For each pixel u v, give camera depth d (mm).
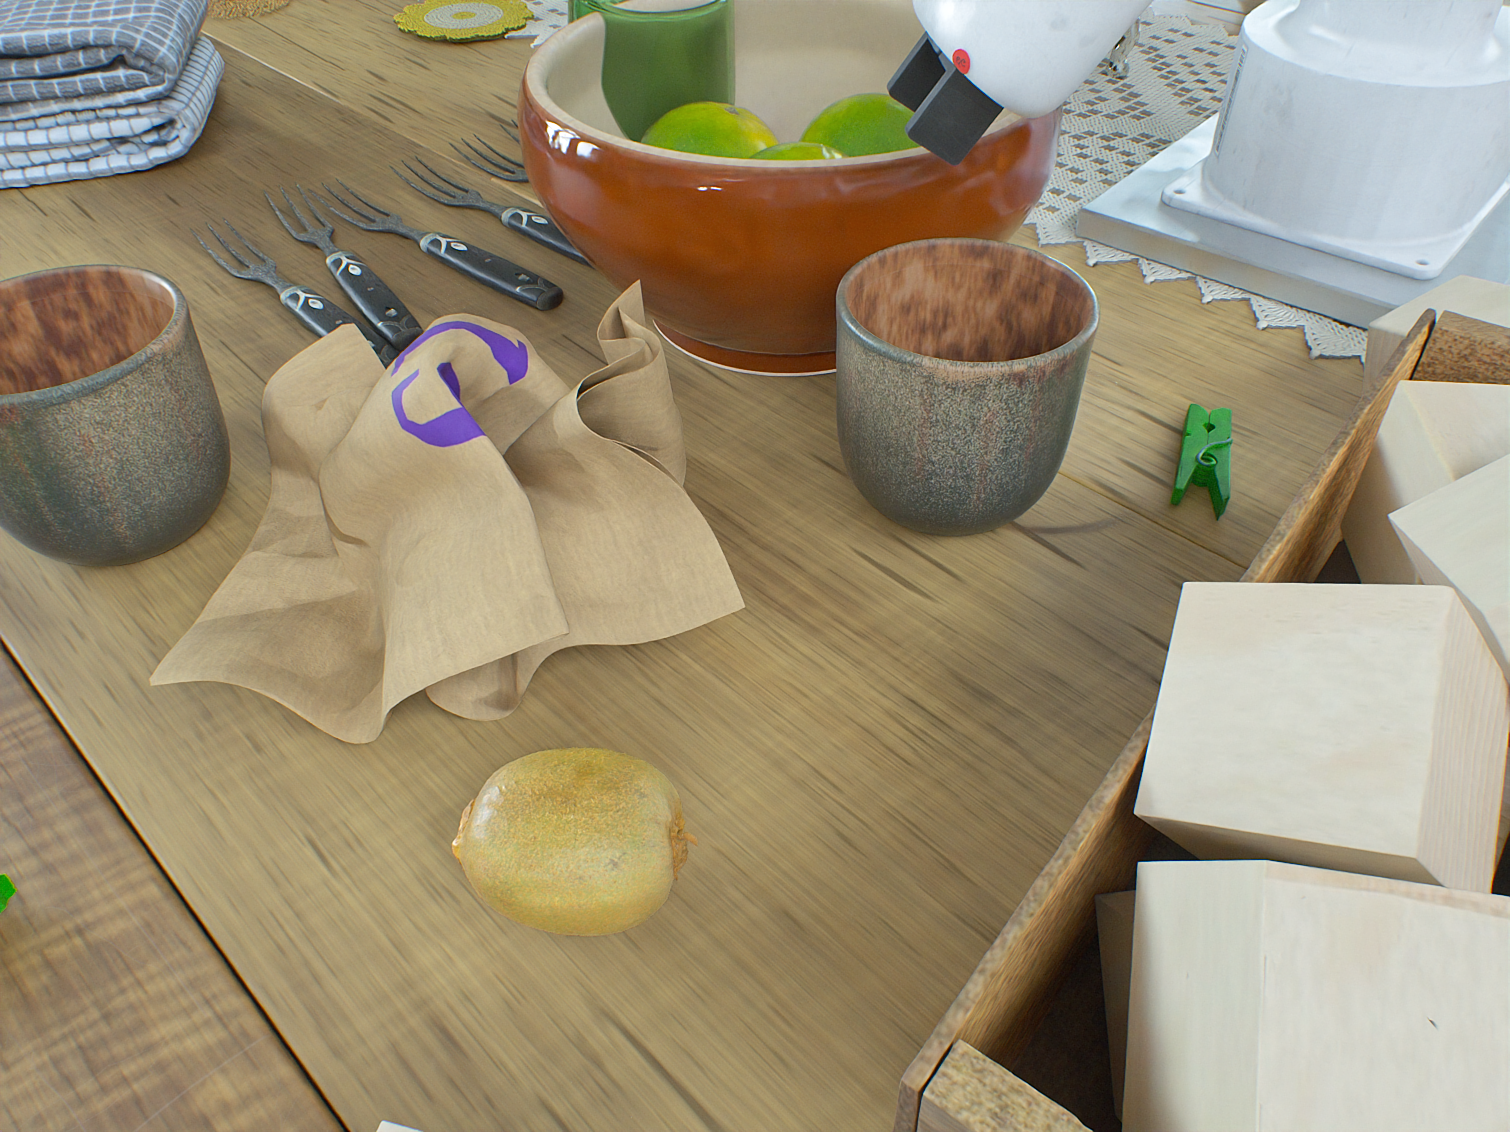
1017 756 349
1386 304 506
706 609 373
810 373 500
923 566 411
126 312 421
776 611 396
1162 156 620
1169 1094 193
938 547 419
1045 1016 284
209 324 539
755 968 300
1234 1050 174
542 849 280
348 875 321
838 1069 280
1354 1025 168
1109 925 259
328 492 378
